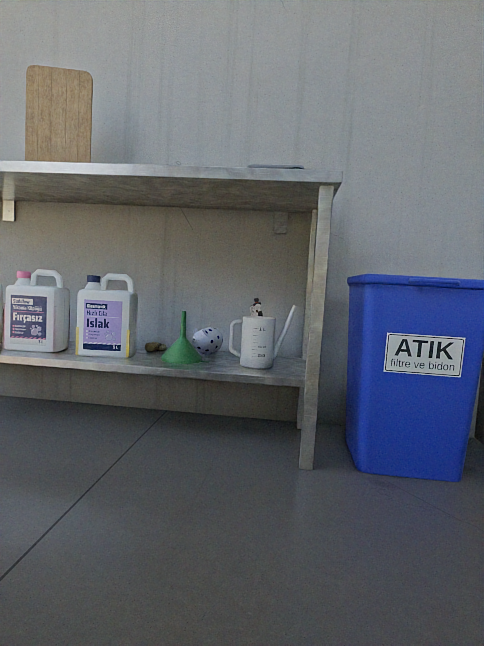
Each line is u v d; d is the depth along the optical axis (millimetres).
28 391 1891
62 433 1491
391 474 1295
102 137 1771
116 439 1464
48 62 1771
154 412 1789
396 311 1236
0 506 1005
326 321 1731
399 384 1260
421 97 1629
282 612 728
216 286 1767
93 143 1777
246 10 1673
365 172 1671
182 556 861
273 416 1783
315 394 1286
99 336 1453
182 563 839
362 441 1299
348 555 896
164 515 1007
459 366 1235
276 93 1684
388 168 1661
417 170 1651
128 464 1273
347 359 1572
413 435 1274
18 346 1486
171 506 1049
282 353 1759
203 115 1721
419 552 921
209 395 1806
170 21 1706
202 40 1699
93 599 732
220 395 1801
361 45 1638
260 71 1684
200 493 1123
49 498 1053
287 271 1732
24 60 1781
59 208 1813
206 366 1408
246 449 1443
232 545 907
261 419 1779
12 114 1804
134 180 1321
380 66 1636
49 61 1770
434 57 1614
